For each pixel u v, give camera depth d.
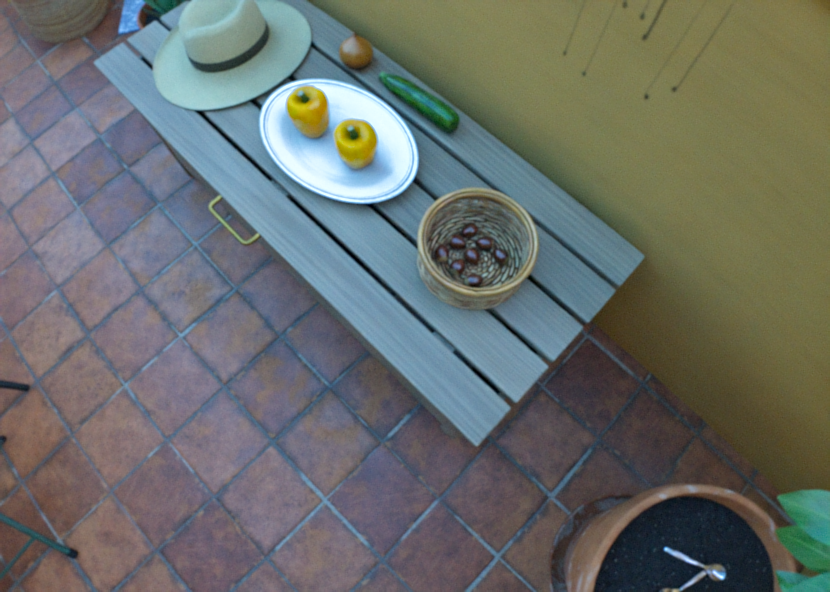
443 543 1.100
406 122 0.925
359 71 0.968
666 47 0.587
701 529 0.814
